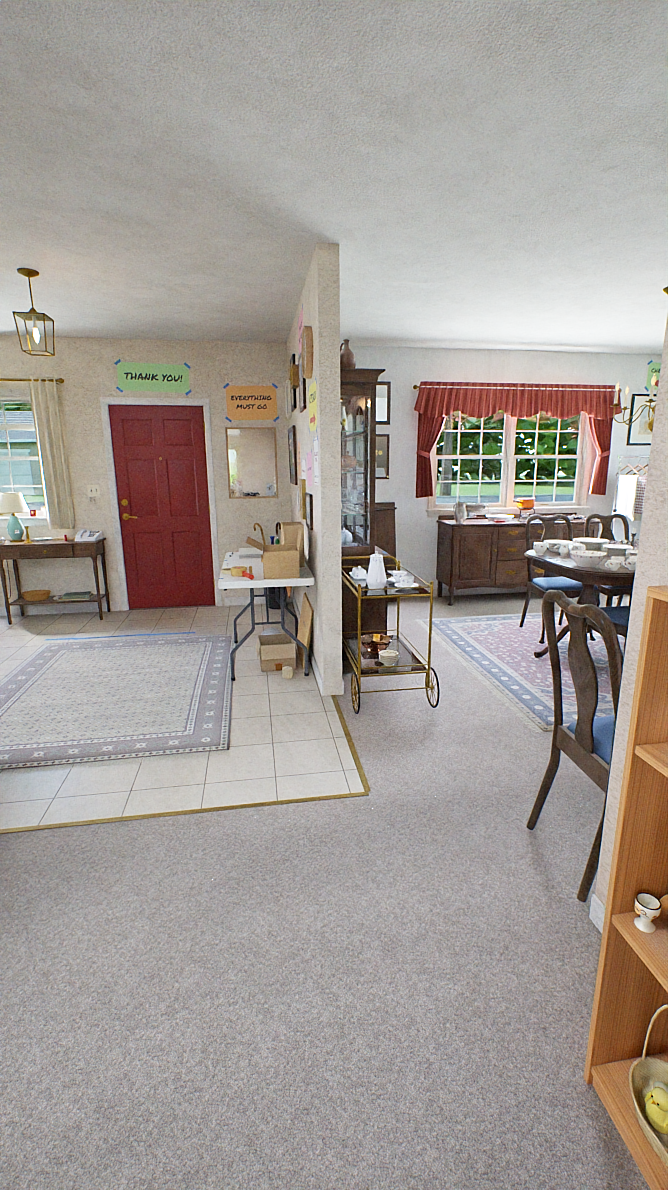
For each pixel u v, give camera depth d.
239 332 4.833
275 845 2.128
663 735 1.095
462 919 1.777
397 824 2.248
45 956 1.651
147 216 2.578
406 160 2.115
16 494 4.999
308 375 3.364
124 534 5.448
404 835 2.181
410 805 2.373
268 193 2.366
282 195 2.384
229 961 1.631
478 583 5.691
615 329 4.798
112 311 4.156
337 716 3.217
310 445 3.624
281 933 1.727
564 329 4.788
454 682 3.709
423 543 5.987
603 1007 1.249
